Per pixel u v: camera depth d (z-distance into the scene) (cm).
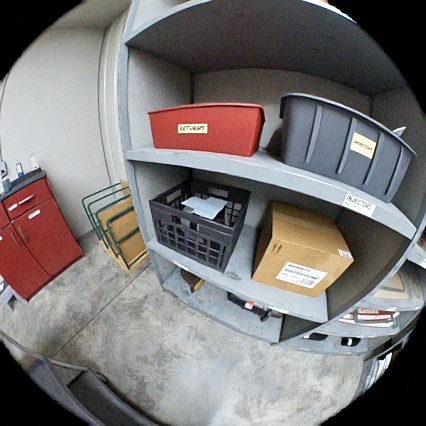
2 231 27.9
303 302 37.3
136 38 18.1
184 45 26.1
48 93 46.7
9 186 34.2
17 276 37.3
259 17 10.2
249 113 23.8
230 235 39.7
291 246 33.7
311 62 21.3
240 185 71.1
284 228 38.7
